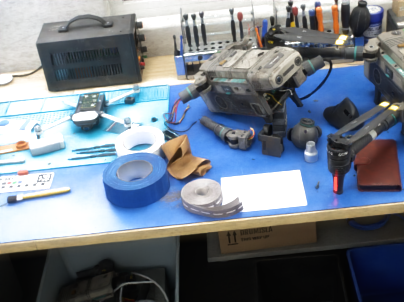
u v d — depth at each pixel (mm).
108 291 2138
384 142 1623
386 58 1658
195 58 1953
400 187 1511
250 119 1791
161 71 2048
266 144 1645
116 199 1544
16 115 1913
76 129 1826
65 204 1580
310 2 2120
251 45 1779
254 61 1608
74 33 1945
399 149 1627
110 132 1799
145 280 2204
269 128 1707
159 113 1851
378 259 2203
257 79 1557
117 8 2121
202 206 1496
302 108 1809
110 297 2208
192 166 1616
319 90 1873
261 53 1637
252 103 1636
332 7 1891
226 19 2081
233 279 2399
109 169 1585
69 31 1959
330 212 1481
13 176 1683
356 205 1482
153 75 2033
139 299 2132
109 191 1547
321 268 2196
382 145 1614
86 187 1624
